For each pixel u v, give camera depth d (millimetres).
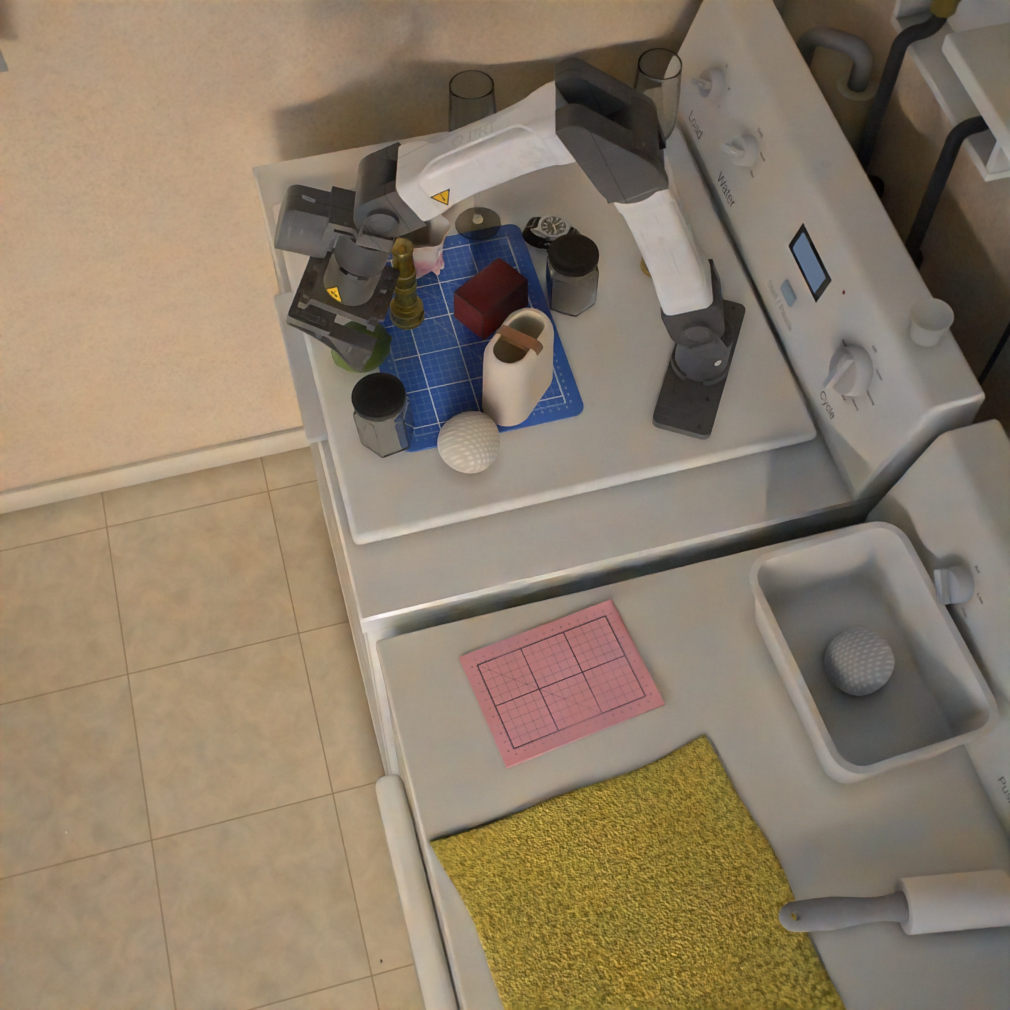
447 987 1494
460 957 1330
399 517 1553
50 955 2208
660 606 1523
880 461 1535
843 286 1577
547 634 1501
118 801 2337
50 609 2517
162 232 2129
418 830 1543
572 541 1563
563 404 1631
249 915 2244
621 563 1562
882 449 1531
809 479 1609
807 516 1590
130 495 2642
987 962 1334
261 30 1863
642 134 1325
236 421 2590
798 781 1424
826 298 1607
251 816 2328
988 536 1387
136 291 2223
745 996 1313
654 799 1409
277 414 2606
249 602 2530
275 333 2405
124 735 2397
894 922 1352
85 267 2147
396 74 1990
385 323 1688
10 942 2217
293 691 2443
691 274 1480
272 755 2382
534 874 1369
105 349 2321
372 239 1407
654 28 2049
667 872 1372
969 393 1463
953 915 1312
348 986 2190
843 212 1593
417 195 1370
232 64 1897
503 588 1536
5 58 1792
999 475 1413
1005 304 1657
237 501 2638
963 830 1400
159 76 1881
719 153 1798
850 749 1441
